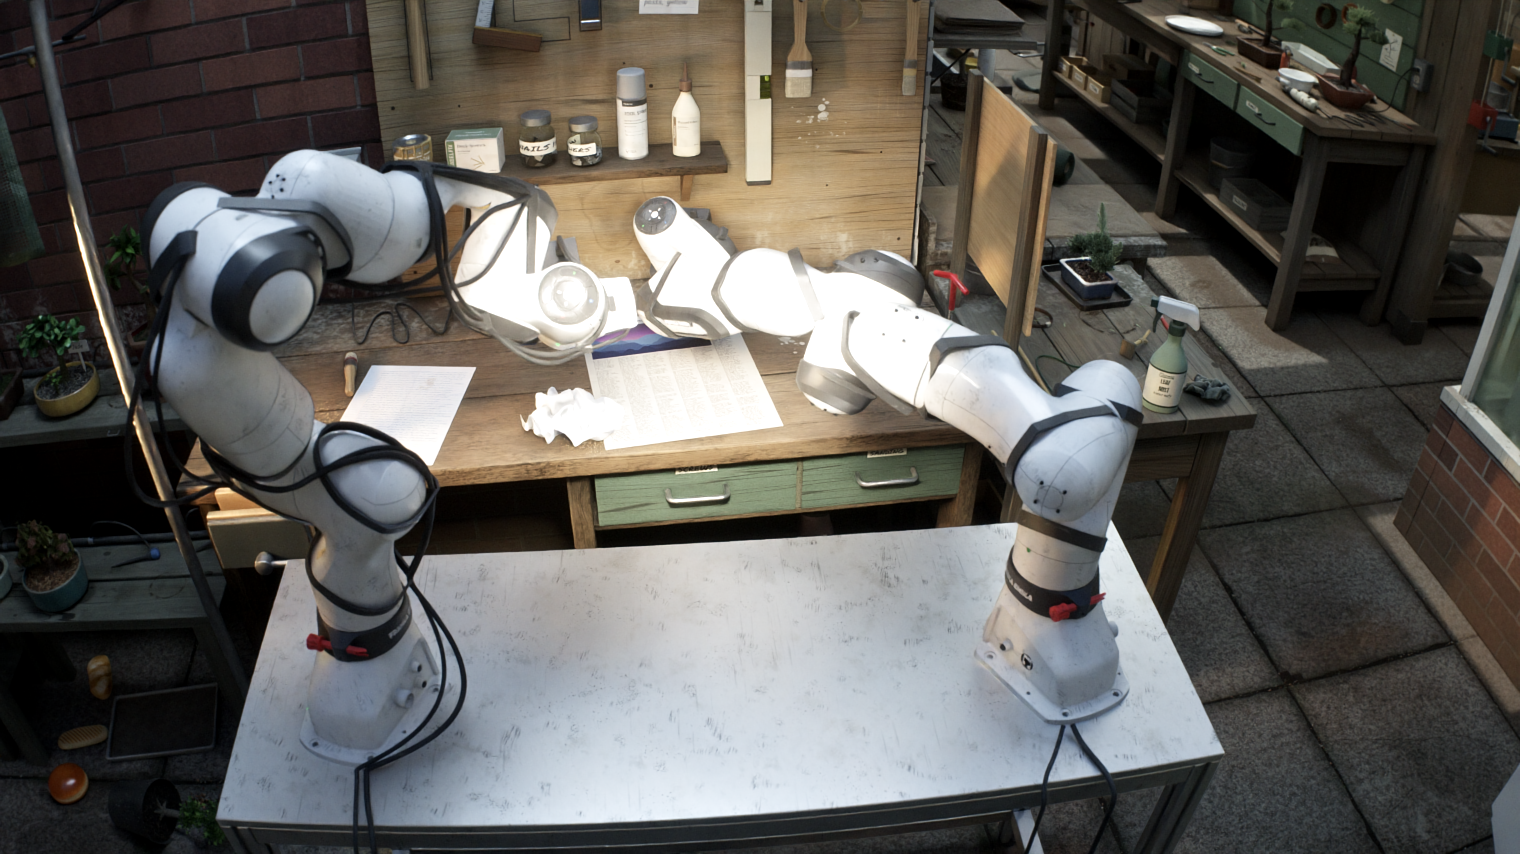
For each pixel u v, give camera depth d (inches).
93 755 85.99
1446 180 135.83
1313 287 149.78
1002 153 76.00
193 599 77.10
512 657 54.83
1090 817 85.30
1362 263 151.94
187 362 34.87
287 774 47.66
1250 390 139.28
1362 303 155.58
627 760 49.67
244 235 33.53
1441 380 143.19
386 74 75.52
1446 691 93.90
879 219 89.27
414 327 82.84
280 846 80.73
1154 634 56.28
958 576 60.25
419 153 75.75
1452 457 104.17
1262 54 154.31
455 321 83.55
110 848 77.92
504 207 45.54
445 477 68.62
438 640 49.77
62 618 74.18
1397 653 98.79
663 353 79.68
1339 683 95.96
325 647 48.33
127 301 83.56
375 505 42.85
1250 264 171.32
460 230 84.00
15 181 53.10
